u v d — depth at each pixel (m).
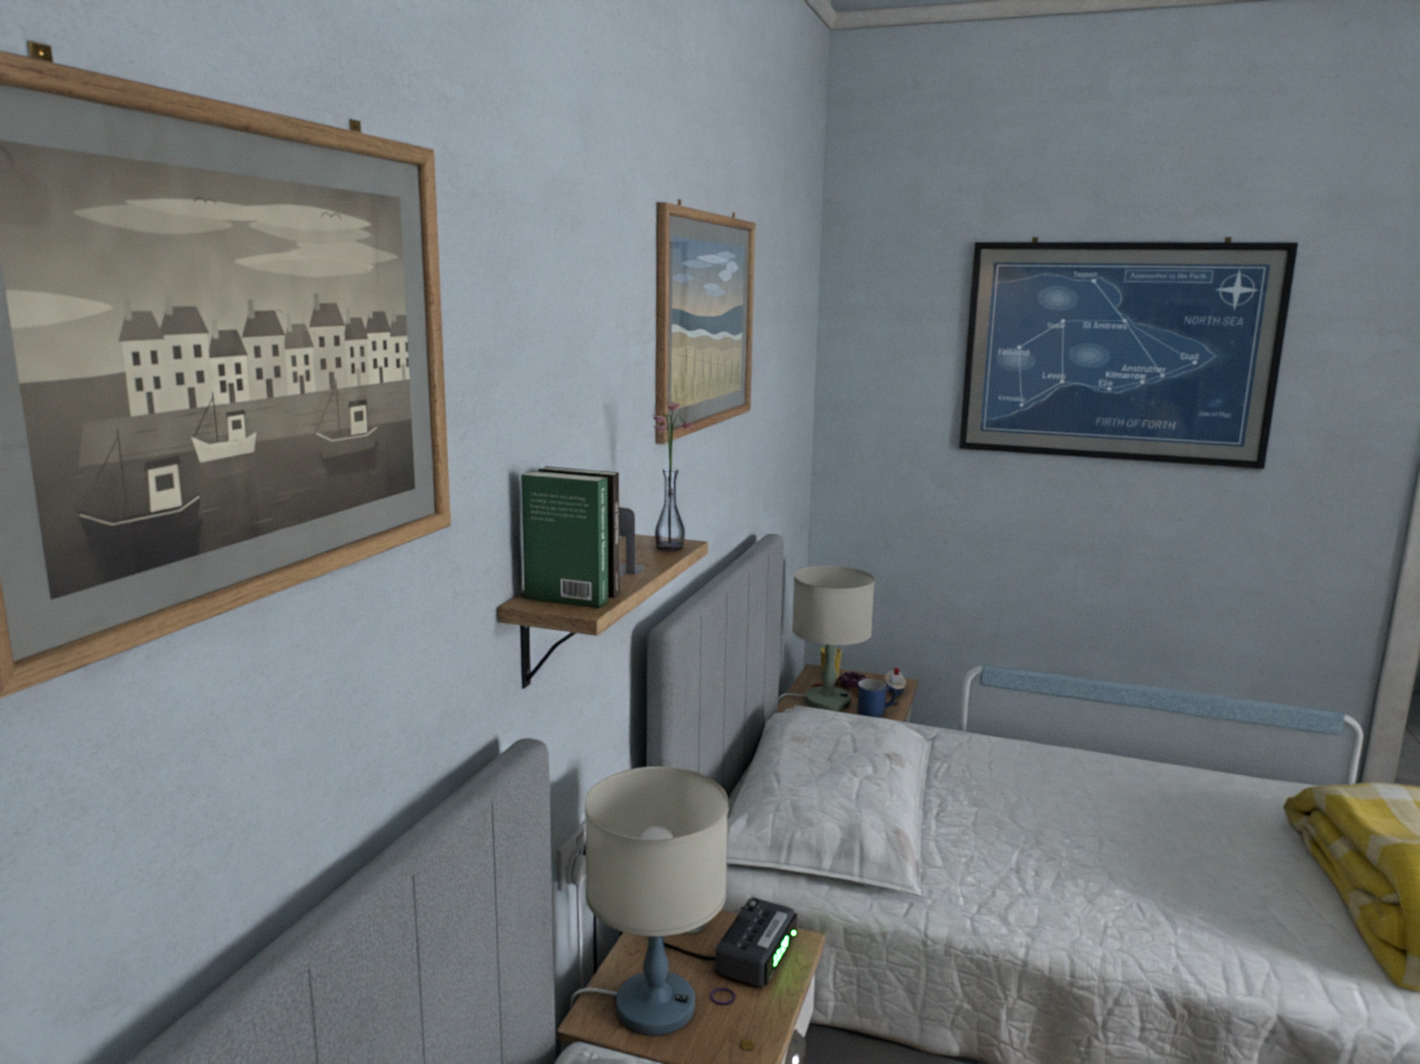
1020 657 3.363
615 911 1.591
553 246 1.568
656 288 1.980
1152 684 3.237
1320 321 2.863
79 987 0.877
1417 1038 1.663
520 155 1.449
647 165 1.886
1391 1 2.651
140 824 0.923
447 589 1.373
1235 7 2.769
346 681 1.186
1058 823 2.298
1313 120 2.765
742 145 2.416
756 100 2.488
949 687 3.468
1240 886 2.069
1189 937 1.909
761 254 2.653
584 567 1.494
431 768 1.376
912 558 3.413
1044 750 2.643
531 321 1.524
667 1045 1.666
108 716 0.880
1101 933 1.919
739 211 2.441
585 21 1.600
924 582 3.417
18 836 0.810
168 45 0.875
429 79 1.230
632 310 1.882
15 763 0.802
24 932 0.823
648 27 1.833
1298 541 3.004
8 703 0.792
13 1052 0.824
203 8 0.906
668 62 1.936
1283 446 2.963
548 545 1.506
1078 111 2.953
